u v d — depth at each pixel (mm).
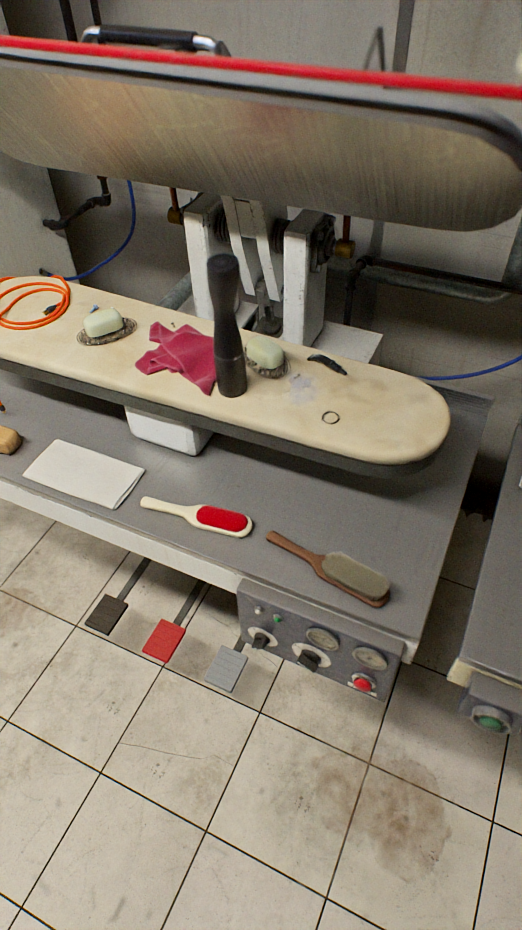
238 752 1646
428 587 1074
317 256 1361
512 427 1981
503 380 1872
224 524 1153
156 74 915
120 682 1790
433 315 1821
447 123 780
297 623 1093
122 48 859
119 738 1682
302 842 1498
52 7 1671
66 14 1534
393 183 935
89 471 1276
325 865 1464
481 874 1442
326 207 1077
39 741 1683
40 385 1492
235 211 1349
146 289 2269
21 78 1001
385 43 1388
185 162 1090
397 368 2017
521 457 1278
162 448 1330
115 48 863
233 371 1087
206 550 1143
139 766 1630
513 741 1643
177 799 1573
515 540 1135
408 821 1521
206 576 1192
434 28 1329
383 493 1223
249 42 1513
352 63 1446
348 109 817
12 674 1818
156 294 2265
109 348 1257
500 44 1298
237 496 1230
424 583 1079
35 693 1776
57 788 1600
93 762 1641
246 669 1805
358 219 1713
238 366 1084
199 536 1166
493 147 781
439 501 1205
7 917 1415
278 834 1511
